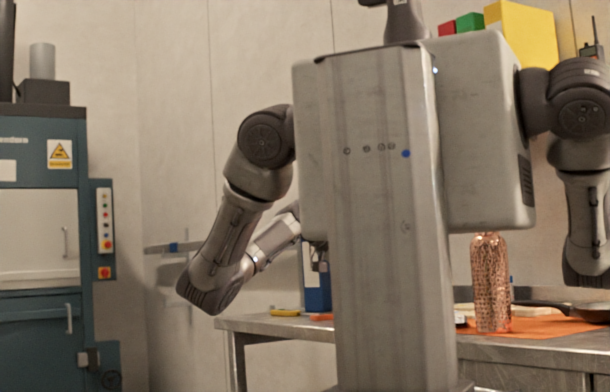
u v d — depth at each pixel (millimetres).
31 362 3768
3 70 4082
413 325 803
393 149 825
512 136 885
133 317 4766
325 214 968
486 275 1457
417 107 827
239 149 1126
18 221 3819
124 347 4709
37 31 4631
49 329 3840
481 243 1467
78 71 4753
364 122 842
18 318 3737
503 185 875
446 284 832
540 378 1256
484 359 1342
